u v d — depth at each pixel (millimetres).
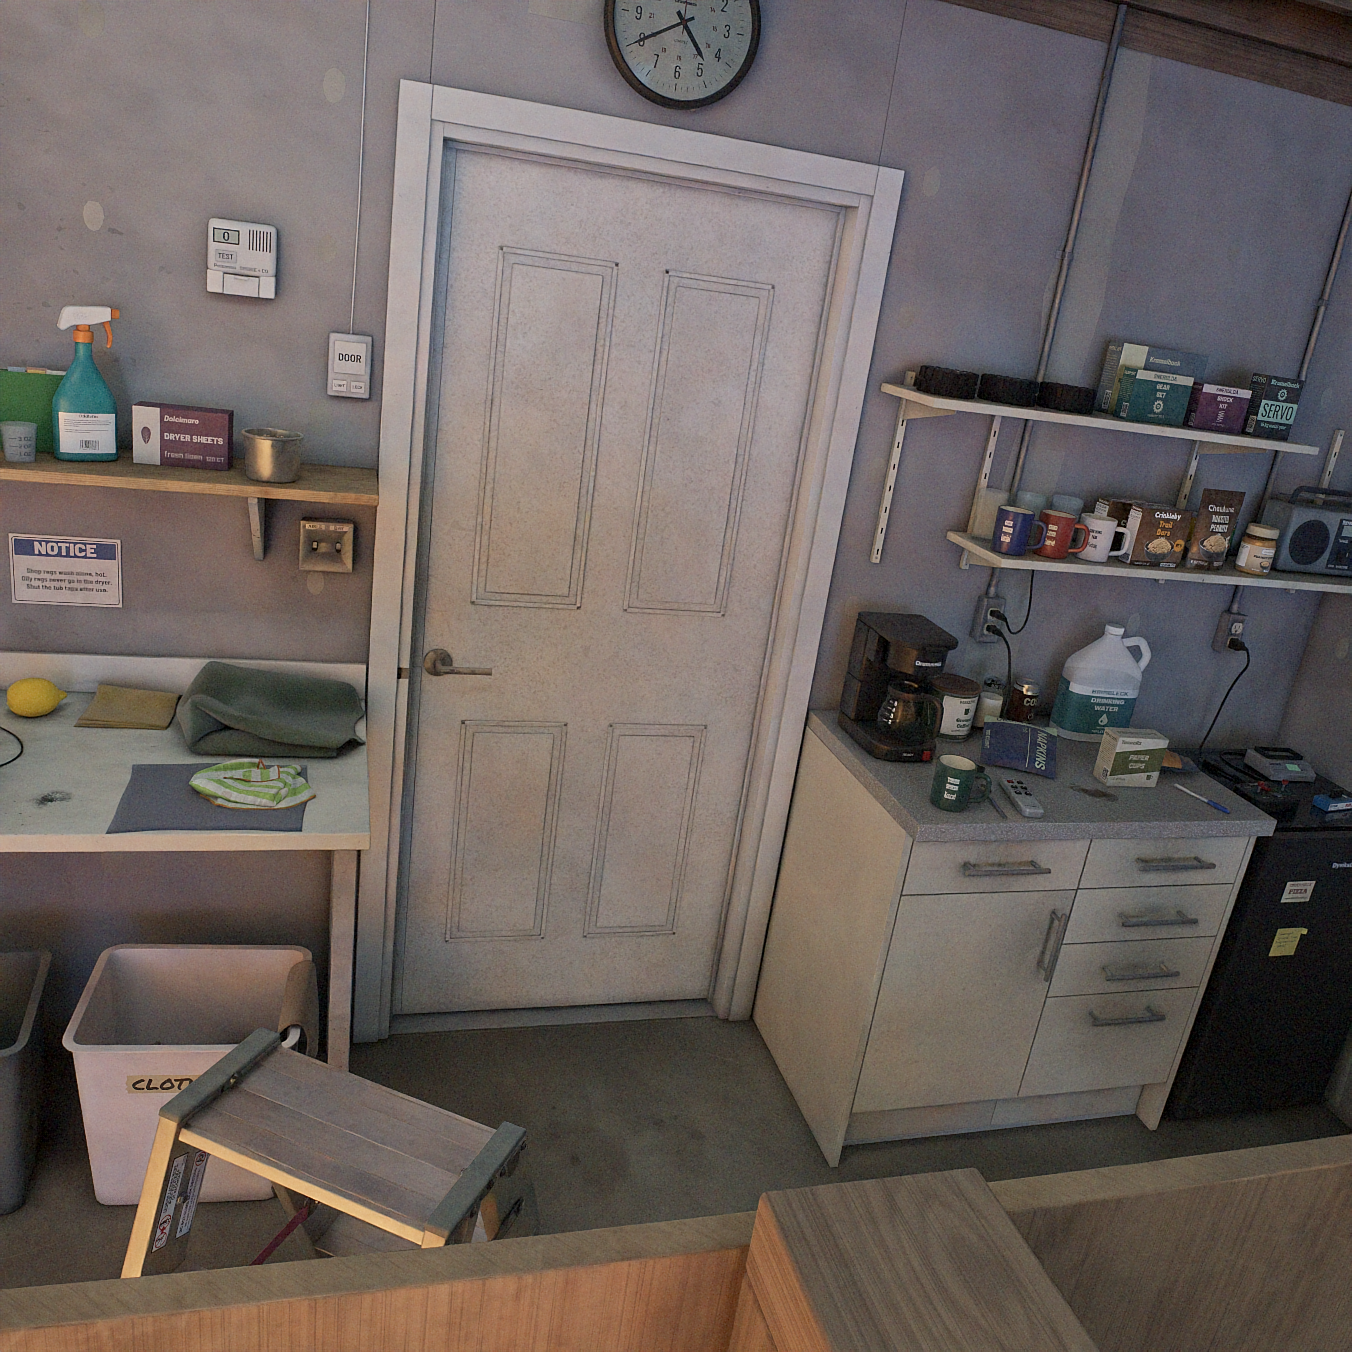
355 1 2015
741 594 2720
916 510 2683
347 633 2418
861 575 2704
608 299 2395
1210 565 2695
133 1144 2155
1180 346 2721
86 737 2109
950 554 2750
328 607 2387
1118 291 2625
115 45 1939
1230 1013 2752
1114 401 2614
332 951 2016
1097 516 2631
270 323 2165
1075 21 2374
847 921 2548
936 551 2737
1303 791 2898
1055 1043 2644
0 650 2235
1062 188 2500
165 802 1920
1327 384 2877
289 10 1992
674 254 2399
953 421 2628
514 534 2514
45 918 2456
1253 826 2515
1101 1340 535
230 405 2197
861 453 2594
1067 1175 507
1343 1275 575
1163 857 2527
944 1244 395
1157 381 2505
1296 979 2776
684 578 2661
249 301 2141
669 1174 2500
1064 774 2617
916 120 2361
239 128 2036
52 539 2191
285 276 2143
